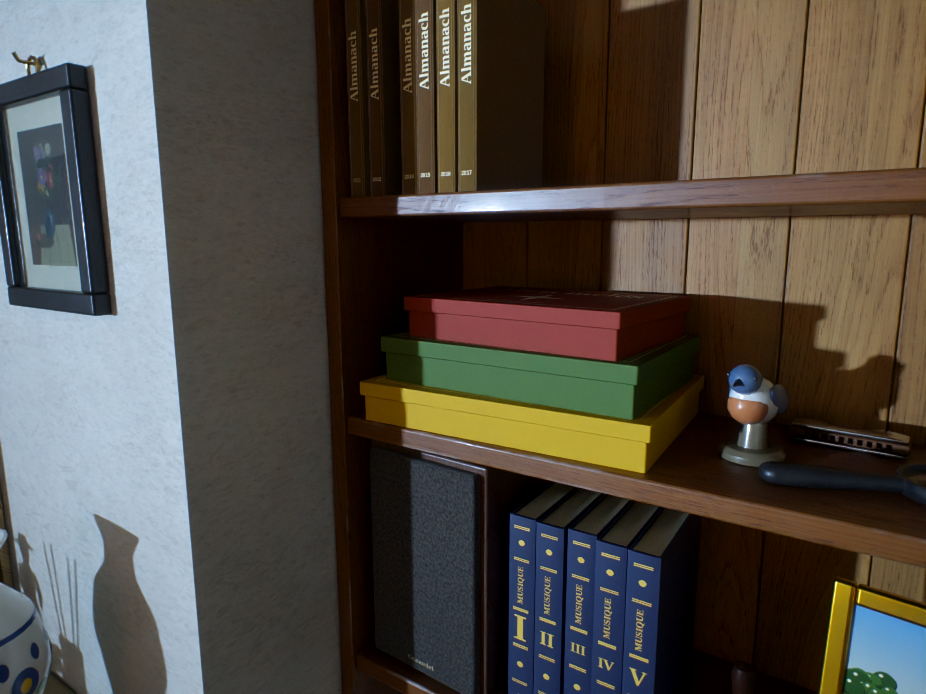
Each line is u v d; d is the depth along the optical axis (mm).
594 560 592
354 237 707
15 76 655
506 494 675
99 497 687
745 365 547
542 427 590
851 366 645
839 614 565
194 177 563
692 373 705
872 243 620
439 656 702
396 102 672
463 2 582
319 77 665
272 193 636
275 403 665
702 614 772
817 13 618
